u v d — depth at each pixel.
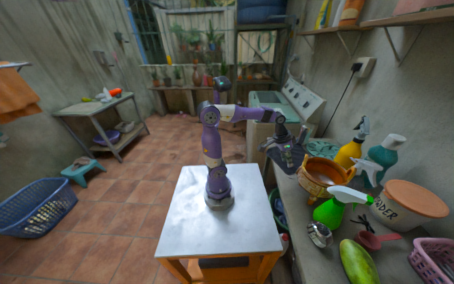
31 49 1.366
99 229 1.237
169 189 1.560
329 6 0.900
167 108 3.254
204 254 0.513
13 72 1.102
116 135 2.036
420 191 0.451
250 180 0.780
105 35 2.106
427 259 0.352
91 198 1.491
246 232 0.568
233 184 0.761
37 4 1.398
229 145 2.201
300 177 0.536
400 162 0.565
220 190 0.591
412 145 0.528
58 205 1.306
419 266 0.389
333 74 0.986
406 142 0.547
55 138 1.563
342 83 0.897
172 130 2.631
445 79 0.447
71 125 1.710
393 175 0.589
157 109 3.359
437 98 0.464
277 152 0.818
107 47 2.143
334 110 0.966
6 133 1.233
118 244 1.140
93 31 1.934
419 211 0.397
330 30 0.763
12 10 1.247
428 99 0.486
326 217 0.447
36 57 1.401
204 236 0.560
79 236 1.195
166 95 3.137
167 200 1.450
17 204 1.305
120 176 1.733
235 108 0.427
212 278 0.848
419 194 0.441
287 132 0.517
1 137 1.145
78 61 1.765
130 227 1.244
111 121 2.244
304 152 0.815
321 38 1.146
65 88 1.641
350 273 0.364
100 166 1.726
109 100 1.817
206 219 0.613
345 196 0.394
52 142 1.539
